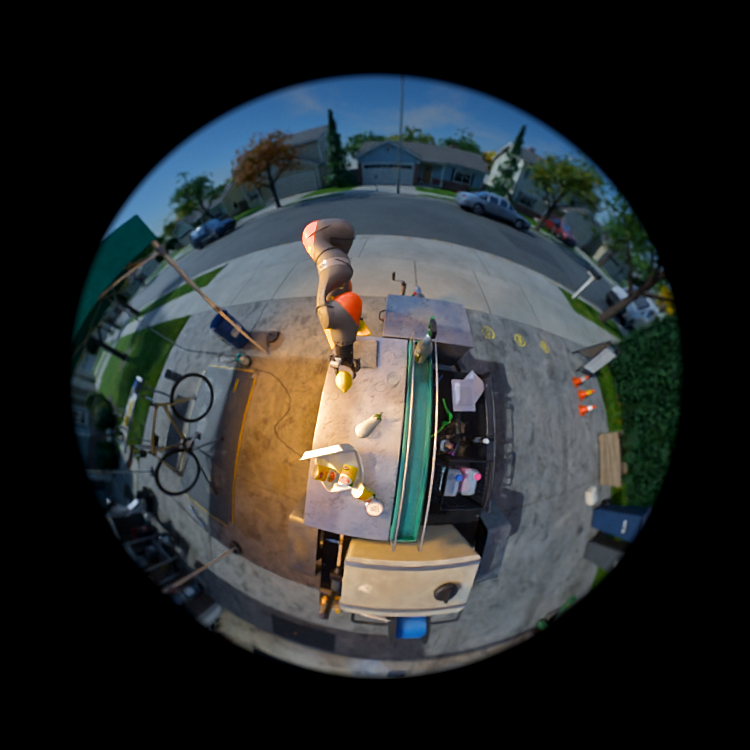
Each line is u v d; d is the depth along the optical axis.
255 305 2.512
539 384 1.772
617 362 1.487
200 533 0.975
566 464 1.273
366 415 0.850
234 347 2.158
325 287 0.501
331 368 0.957
